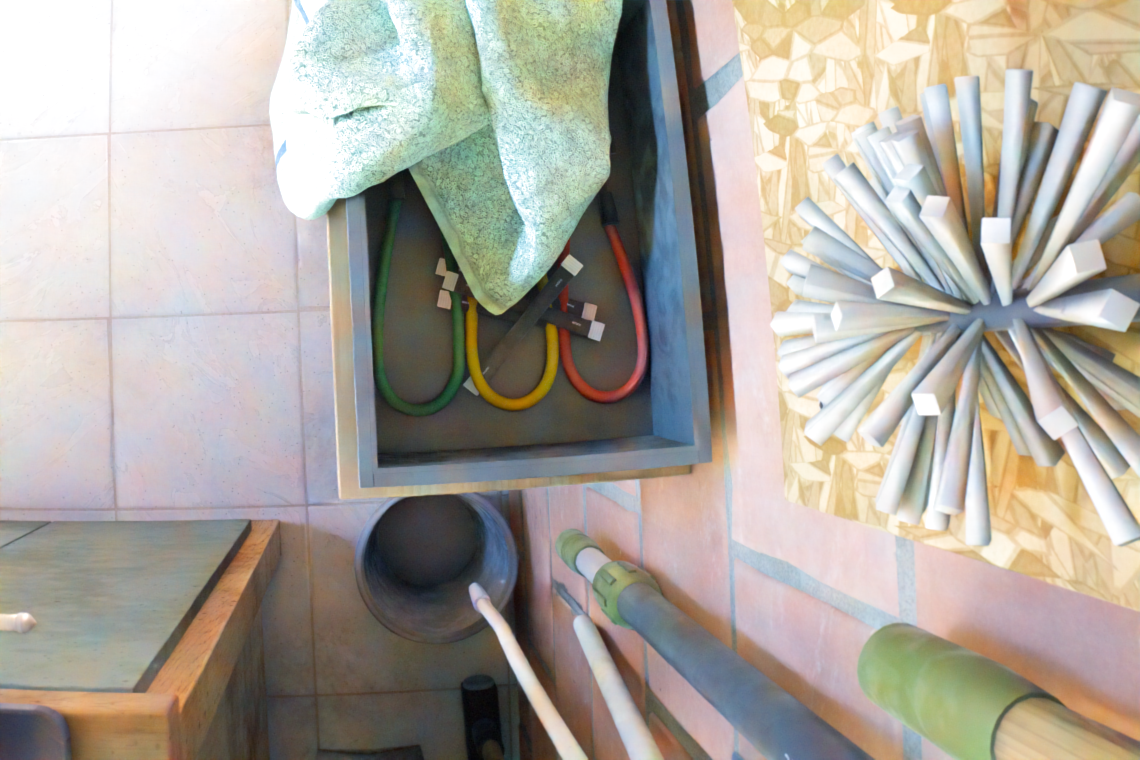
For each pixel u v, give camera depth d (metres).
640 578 0.630
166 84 1.539
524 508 1.279
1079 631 0.240
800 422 0.401
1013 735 0.215
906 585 0.339
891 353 0.243
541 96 0.535
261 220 1.496
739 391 0.515
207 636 0.791
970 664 0.246
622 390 0.584
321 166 0.547
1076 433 0.179
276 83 0.760
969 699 0.234
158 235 1.494
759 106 0.436
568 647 0.993
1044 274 0.187
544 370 0.594
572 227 0.560
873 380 0.247
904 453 0.229
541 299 0.582
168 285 1.479
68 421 1.442
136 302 1.475
